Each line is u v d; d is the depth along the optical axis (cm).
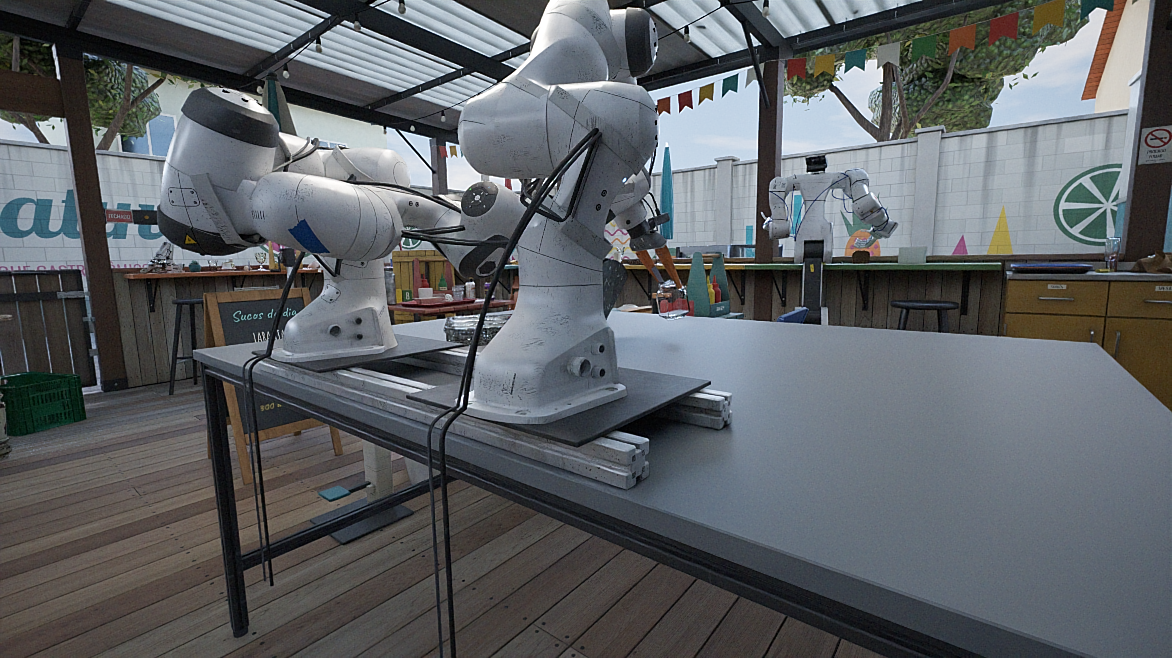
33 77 371.0
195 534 192.8
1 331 369.7
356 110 554.9
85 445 290.1
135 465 259.9
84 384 403.5
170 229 64.1
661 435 62.8
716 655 130.5
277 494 224.9
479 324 51.3
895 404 73.9
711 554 42.9
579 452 52.3
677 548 45.9
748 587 41.1
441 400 63.2
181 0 359.0
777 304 392.2
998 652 30.2
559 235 60.6
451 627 55.2
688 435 62.6
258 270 474.5
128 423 328.8
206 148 61.1
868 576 34.8
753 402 76.1
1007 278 269.0
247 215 65.2
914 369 95.6
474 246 88.9
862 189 295.8
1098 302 249.4
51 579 166.6
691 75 463.5
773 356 109.9
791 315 195.6
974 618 30.8
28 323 379.8
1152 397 75.2
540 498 56.6
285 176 64.4
